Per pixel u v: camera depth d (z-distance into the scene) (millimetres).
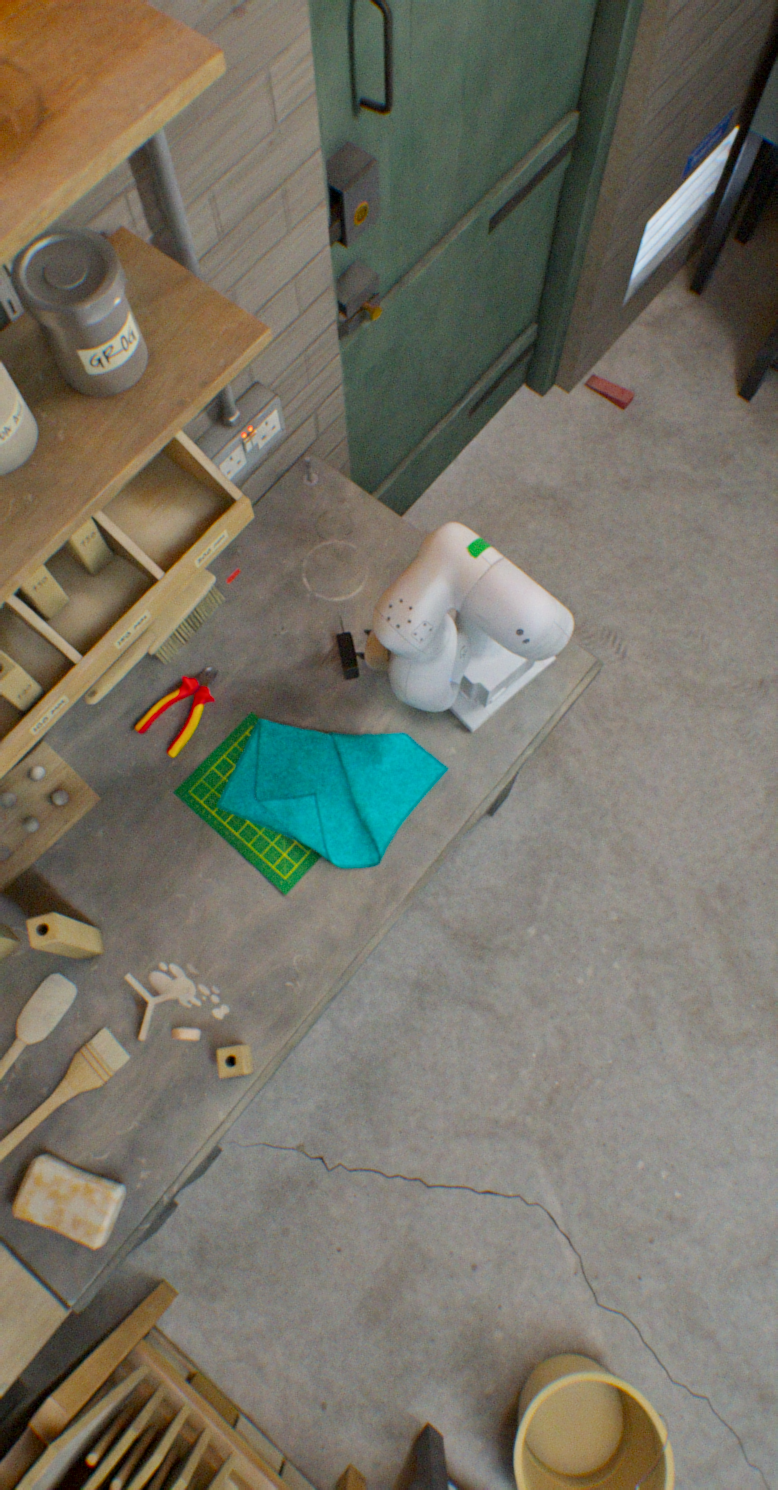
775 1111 2177
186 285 969
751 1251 2092
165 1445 1512
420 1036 2236
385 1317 2063
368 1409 2012
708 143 2362
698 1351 2036
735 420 2728
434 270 1849
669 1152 2154
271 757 1499
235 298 1248
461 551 1074
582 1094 2193
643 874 2343
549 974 2274
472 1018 2246
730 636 2528
